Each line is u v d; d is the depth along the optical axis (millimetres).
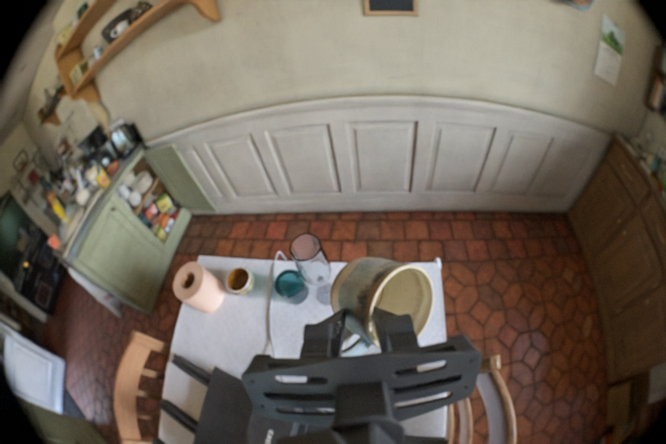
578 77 610
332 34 781
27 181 979
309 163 1375
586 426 429
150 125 1133
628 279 625
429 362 111
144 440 273
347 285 236
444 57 802
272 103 1077
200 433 309
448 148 1185
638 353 350
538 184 1258
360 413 90
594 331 814
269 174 1463
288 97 1049
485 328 1076
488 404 293
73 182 1375
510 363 919
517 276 1214
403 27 723
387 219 1617
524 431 634
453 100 936
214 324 517
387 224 1590
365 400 99
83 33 358
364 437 71
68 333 1135
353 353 207
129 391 328
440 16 647
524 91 818
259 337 492
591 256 1058
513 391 813
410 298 267
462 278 1283
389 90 984
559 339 894
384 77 932
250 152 1324
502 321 1074
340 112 1086
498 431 237
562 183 1198
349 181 1466
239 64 888
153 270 1379
